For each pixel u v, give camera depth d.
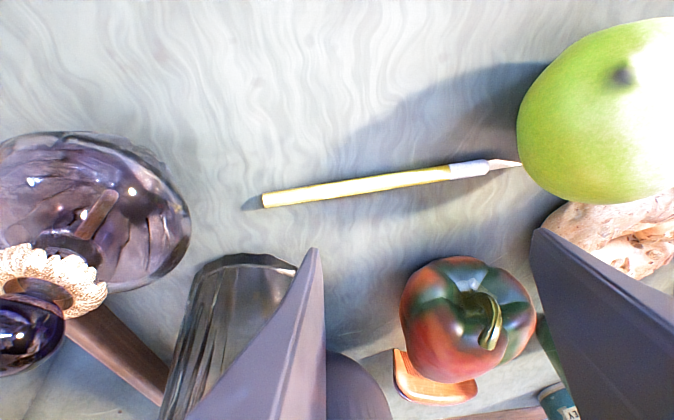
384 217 0.196
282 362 0.059
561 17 0.132
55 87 0.132
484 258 0.232
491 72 0.144
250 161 0.163
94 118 0.142
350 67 0.137
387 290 0.247
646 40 0.100
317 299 0.087
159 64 0.130
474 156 0.173
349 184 0.170
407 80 0.143
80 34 0.121
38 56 0.124
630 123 0.100
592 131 0.105
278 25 0.125
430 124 0.158
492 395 0.426
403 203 0.190
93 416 0.599
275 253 0.209
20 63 0.125
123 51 0.126
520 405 0.465
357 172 0.173
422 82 0.144
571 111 0.109
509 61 0.142
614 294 0.067
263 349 0.063
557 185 0.126
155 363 0.276
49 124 0.142
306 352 0.071
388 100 0.148
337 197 0.183
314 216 0.191
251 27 0.124
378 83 0.143
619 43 0.104
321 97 0.145
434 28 0.130
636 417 0.066
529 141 0.126
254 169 0.166
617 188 0.112
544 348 0.297
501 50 0.138
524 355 0.350
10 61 0.124
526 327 0.182
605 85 0.102
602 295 0.071
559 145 0.114
